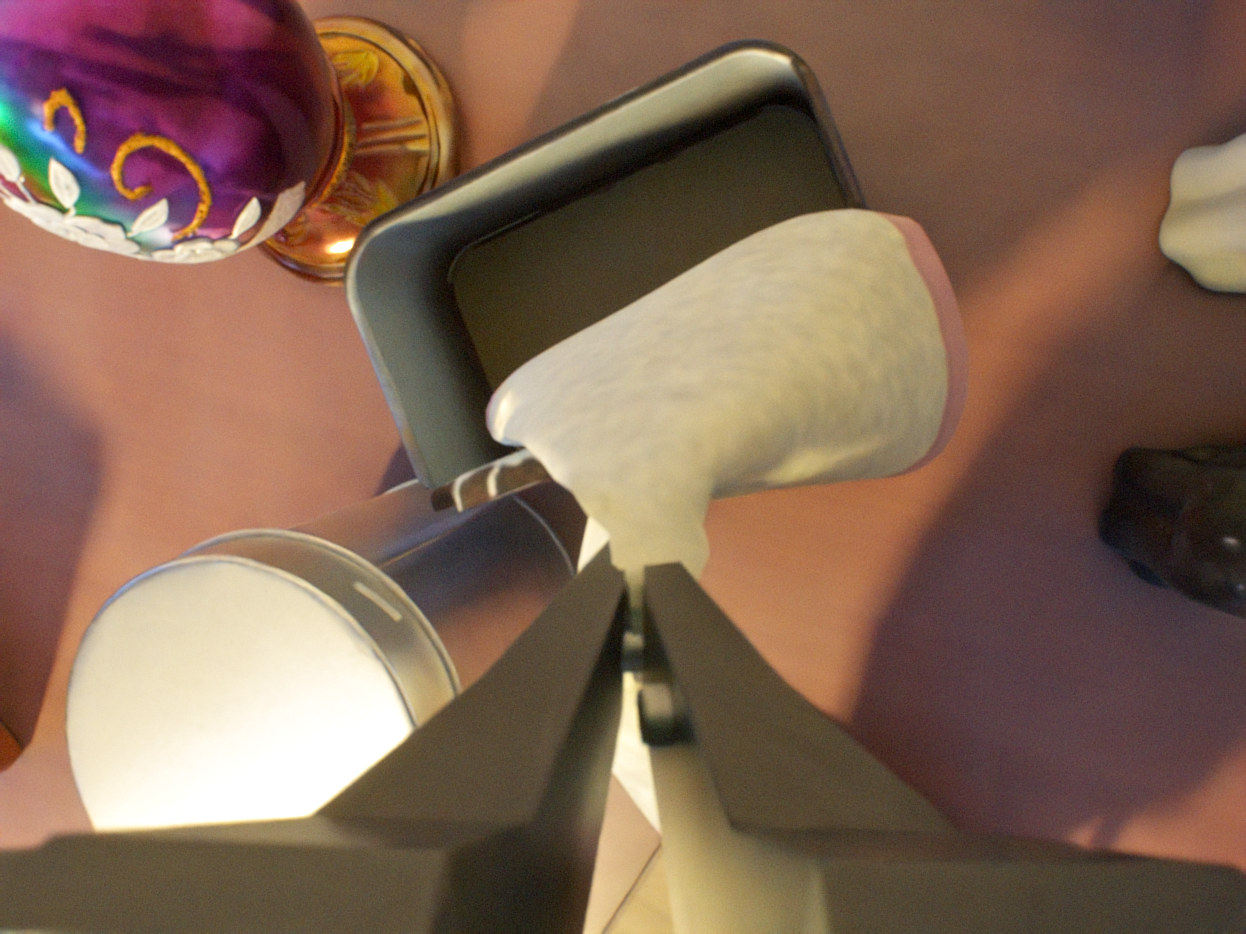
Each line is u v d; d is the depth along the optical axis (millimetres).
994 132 238
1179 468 210
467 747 80
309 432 297
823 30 245
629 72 258
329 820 67
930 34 238
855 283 161
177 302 303
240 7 183
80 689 194
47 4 157
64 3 158
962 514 252
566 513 279
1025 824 258
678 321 156
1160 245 229
